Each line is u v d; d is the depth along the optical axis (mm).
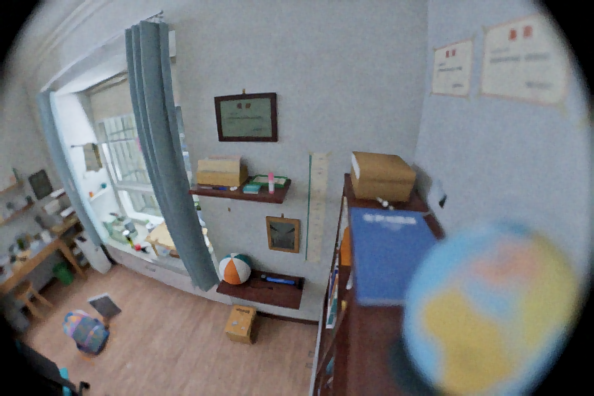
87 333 1007
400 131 772
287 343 1466
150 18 607
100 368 926
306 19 628
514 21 175
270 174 810
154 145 845
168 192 980
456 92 450
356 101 755
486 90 319
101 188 1854
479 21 274
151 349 1246
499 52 245
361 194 679
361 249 445
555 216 157
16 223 1102
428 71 611
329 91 758
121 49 771
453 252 144
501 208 127
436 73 552
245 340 1410
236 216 1162
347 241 860
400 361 216
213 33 702
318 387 801
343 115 794
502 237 111
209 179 924
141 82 724
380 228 511
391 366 215
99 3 602
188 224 1148
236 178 896
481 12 255
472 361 80
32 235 1311
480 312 91
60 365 765
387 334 273
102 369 926
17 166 1104
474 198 391
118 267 2042
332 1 572
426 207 625
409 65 634
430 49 562
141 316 1523
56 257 1637
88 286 1664
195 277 1343
